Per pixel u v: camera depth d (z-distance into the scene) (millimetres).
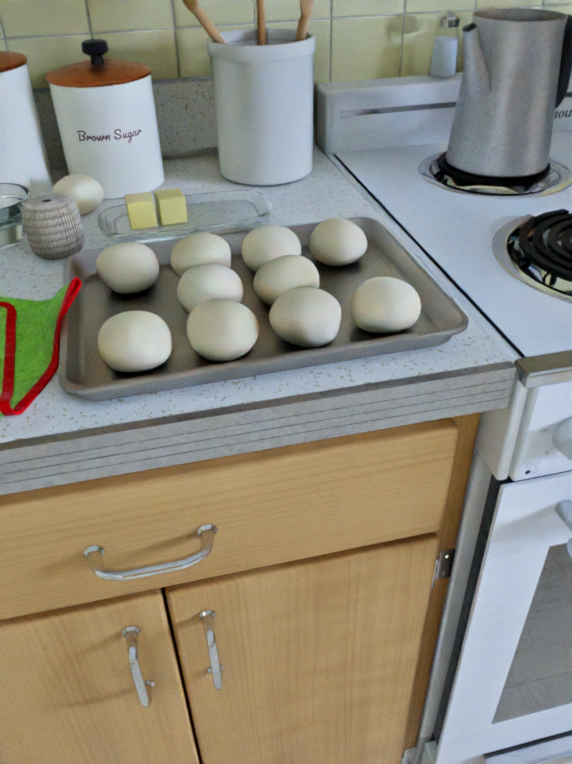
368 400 508
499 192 937
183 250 623
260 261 635
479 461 632
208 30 771
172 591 615
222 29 907
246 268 671
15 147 779
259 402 494
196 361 538
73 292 570
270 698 759
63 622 599
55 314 563
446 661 842
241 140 828
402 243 714
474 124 814
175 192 746
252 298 621
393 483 593
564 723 934
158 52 905
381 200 815
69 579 569
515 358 538
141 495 531
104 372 529
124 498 529
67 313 565
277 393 504
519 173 826
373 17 942
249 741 806
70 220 680
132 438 477
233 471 540
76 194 776
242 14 902
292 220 771
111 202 830
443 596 755
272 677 734
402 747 917
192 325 526
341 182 869
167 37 897
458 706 826
